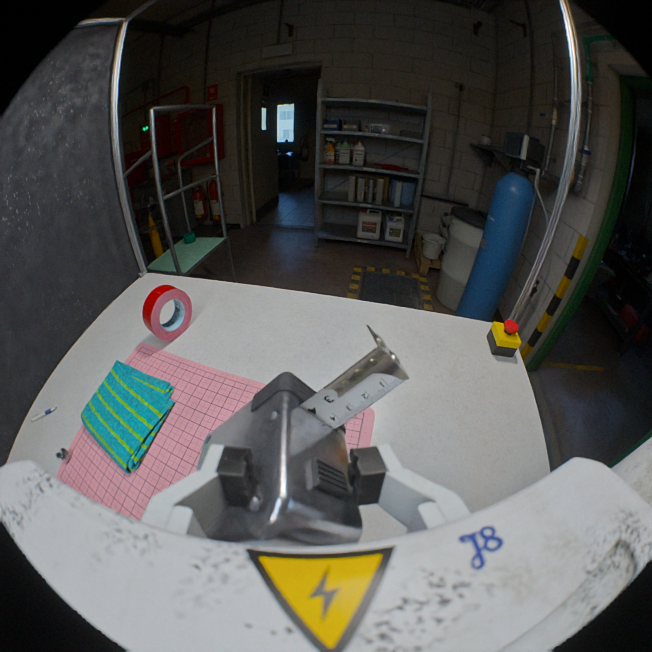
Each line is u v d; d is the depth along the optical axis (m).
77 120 0.246
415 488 0.062
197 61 1.508
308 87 4.024
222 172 2.565
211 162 2.479
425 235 2.289
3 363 0.183
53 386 0.353
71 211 0.386
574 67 0.135
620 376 1.300
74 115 0.223
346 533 0.070
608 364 1.432
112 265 0.624
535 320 1.296
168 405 0.394
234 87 1.825
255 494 0.069
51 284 0.372
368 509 0.306
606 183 0.587
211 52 1.446
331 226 2.755
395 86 1.715
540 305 1.252
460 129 1.875
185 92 1.803
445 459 0.367
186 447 0.350
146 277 0.766
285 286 2.052
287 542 0.057
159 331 0.491
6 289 0.195
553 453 0.948
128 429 0.321
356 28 1.276
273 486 0.067
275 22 1.228
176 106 0.748
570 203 0.894
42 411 0.285
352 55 1.528
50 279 0.365
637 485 0.051
